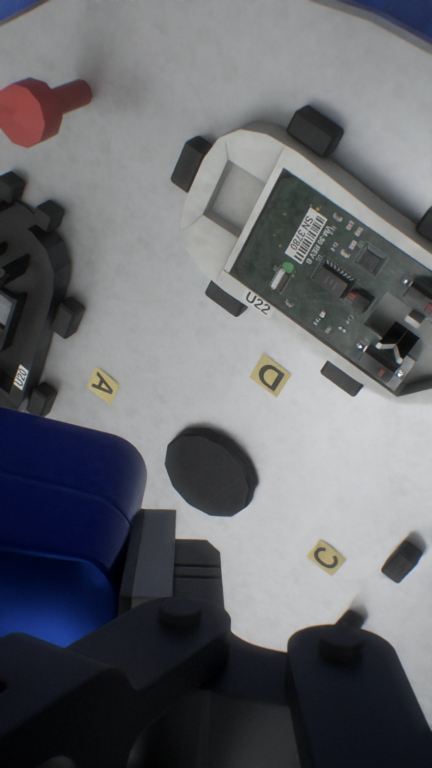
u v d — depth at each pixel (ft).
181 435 1.299
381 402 1.126
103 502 0.444
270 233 1.047
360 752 0.272
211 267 1.110
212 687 0.336
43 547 0.400
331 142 0.969
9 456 0.458
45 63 1.137
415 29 0.924
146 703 0.303
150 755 0.347
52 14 1.099
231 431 1.273
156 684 0.307
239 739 0.333
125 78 1.090
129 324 1.274
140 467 0.500
